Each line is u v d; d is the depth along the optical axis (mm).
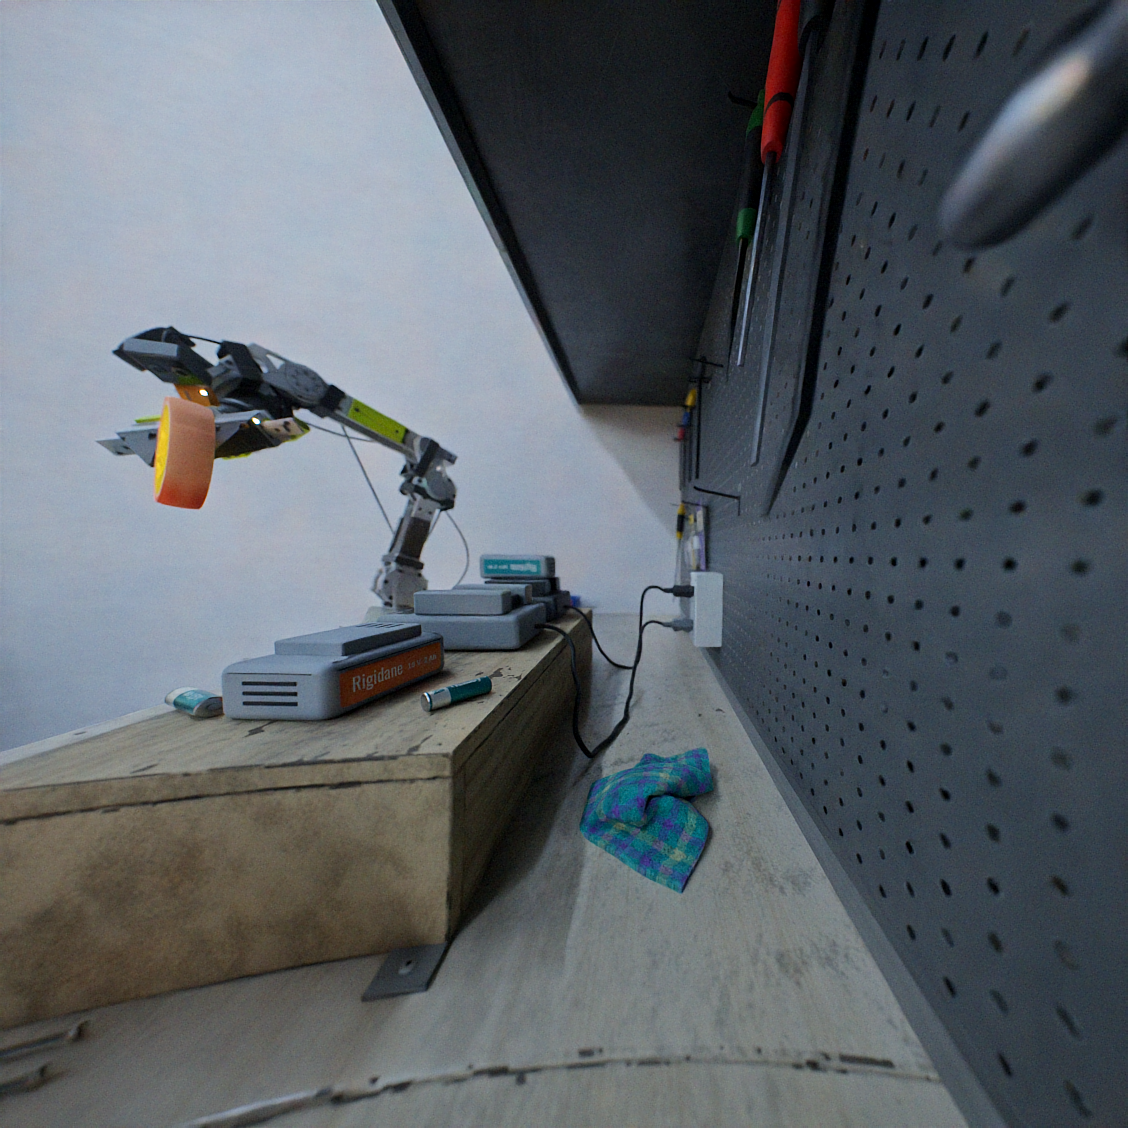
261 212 1319
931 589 181
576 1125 185
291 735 270
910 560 195
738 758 449
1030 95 106
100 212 1319
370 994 229
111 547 1407
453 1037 212
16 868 238
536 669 410
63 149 1306
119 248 1326
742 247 428
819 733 290
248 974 248
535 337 1359
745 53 475
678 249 704
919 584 189
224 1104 204
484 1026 215
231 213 1319
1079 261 136
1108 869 125
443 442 1388
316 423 1376
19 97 1297
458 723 278
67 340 1348
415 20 465
